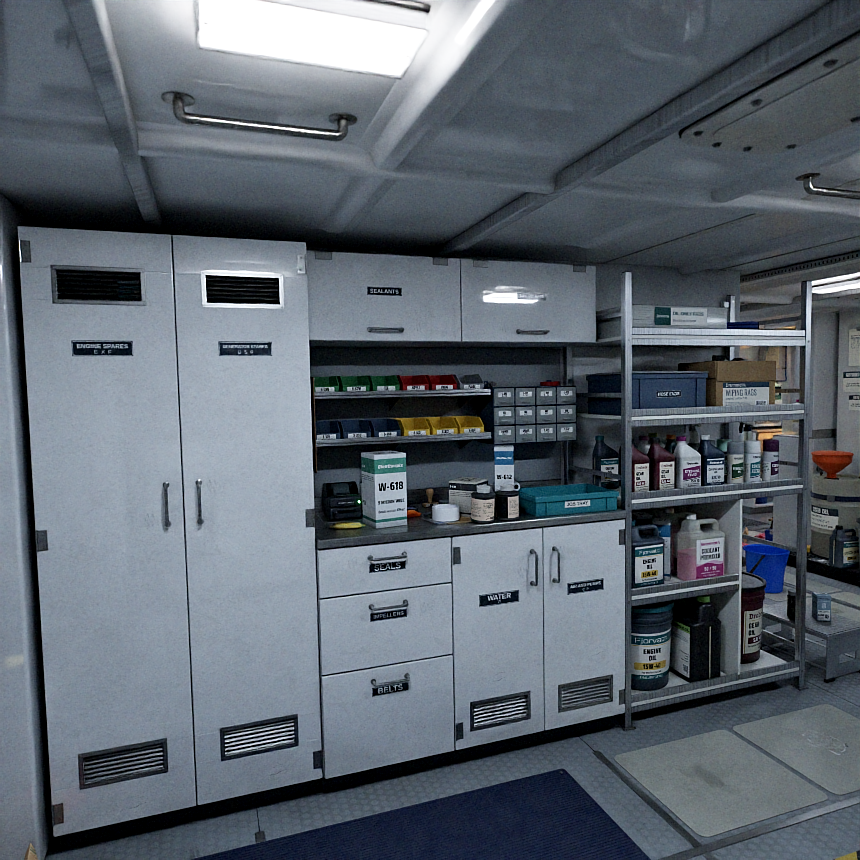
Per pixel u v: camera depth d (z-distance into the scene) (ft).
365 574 6.989
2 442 5.752
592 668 8.045
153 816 6.621
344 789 7.231
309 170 4.935
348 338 7.414
